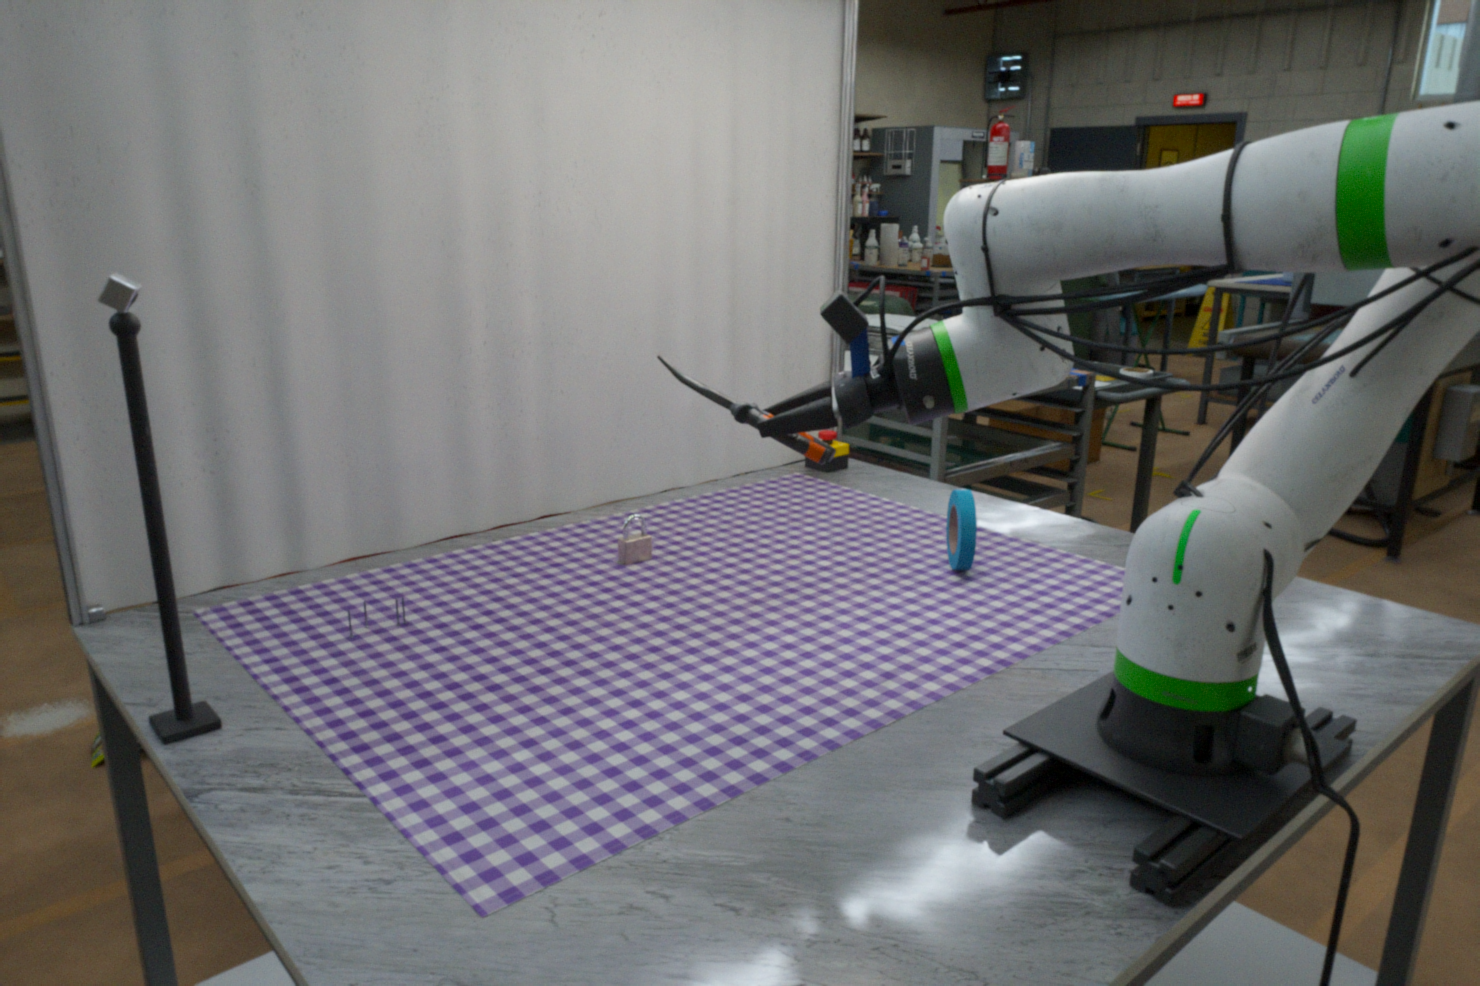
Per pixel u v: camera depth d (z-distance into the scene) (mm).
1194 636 990
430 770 1095
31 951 2022
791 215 2178
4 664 3210
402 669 1321
